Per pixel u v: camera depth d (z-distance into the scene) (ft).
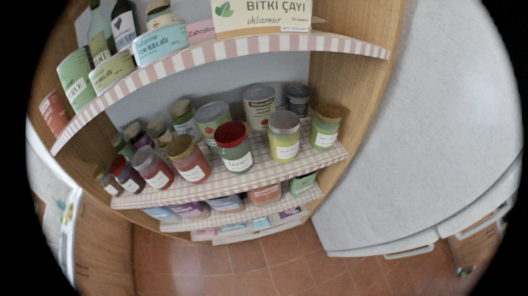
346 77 1.039
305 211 2.853
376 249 1.219
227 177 1.128
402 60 0.683
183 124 1.171
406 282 1.530
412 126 0.772
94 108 0.267
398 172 0.974
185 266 2.671
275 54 1.359
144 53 0.329
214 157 1.279
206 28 0.677
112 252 1.388
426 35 0.382
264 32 0.478
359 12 0.611
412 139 0.791
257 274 2.787
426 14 0.281
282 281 2.623
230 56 0.424
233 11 0.376
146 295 1.287
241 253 3.244
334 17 0.856
